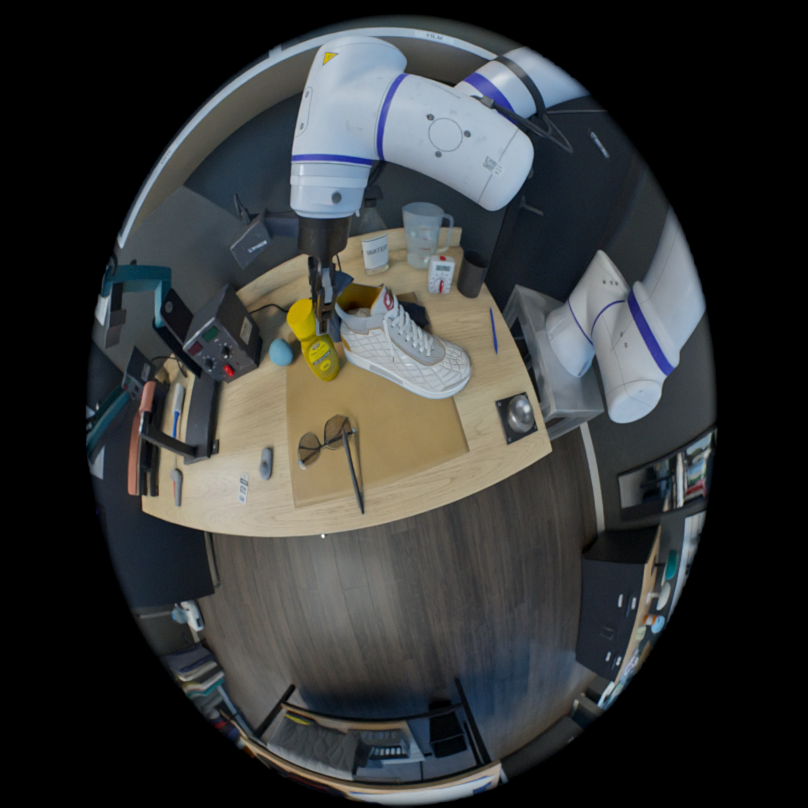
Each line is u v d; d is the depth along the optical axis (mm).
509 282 914
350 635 793
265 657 595
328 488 349
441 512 1060
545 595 809
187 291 313
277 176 251
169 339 231
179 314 235
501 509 1050
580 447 1149
